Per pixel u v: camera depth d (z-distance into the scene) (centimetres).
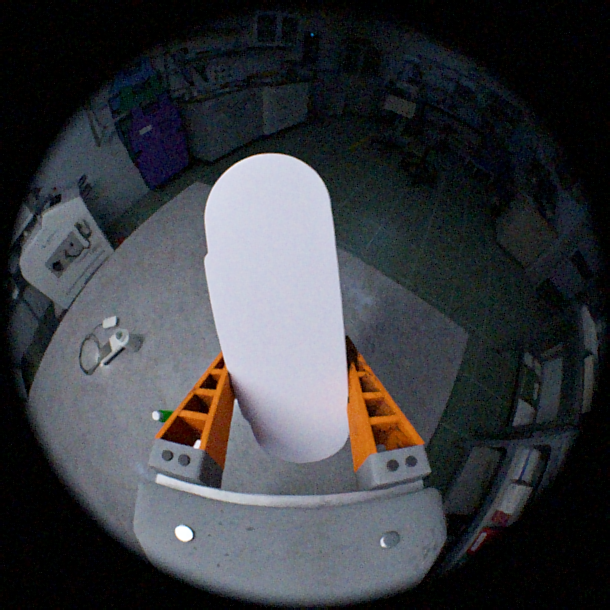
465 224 204.0
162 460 5.3
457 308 152.6
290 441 10.8
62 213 65.0
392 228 183.3
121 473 35.2
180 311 60.0
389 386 55.0
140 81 75.7
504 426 109.5
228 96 153.4
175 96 133.4
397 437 7.7
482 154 260.1
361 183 211.5
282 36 124.9
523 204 141.7
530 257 172.0
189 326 58.3
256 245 8.6
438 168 264.1
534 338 146.2
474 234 198.5
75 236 82.6
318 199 8.3
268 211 8.3
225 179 7.9
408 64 170.9
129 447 40.1
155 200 186.8
